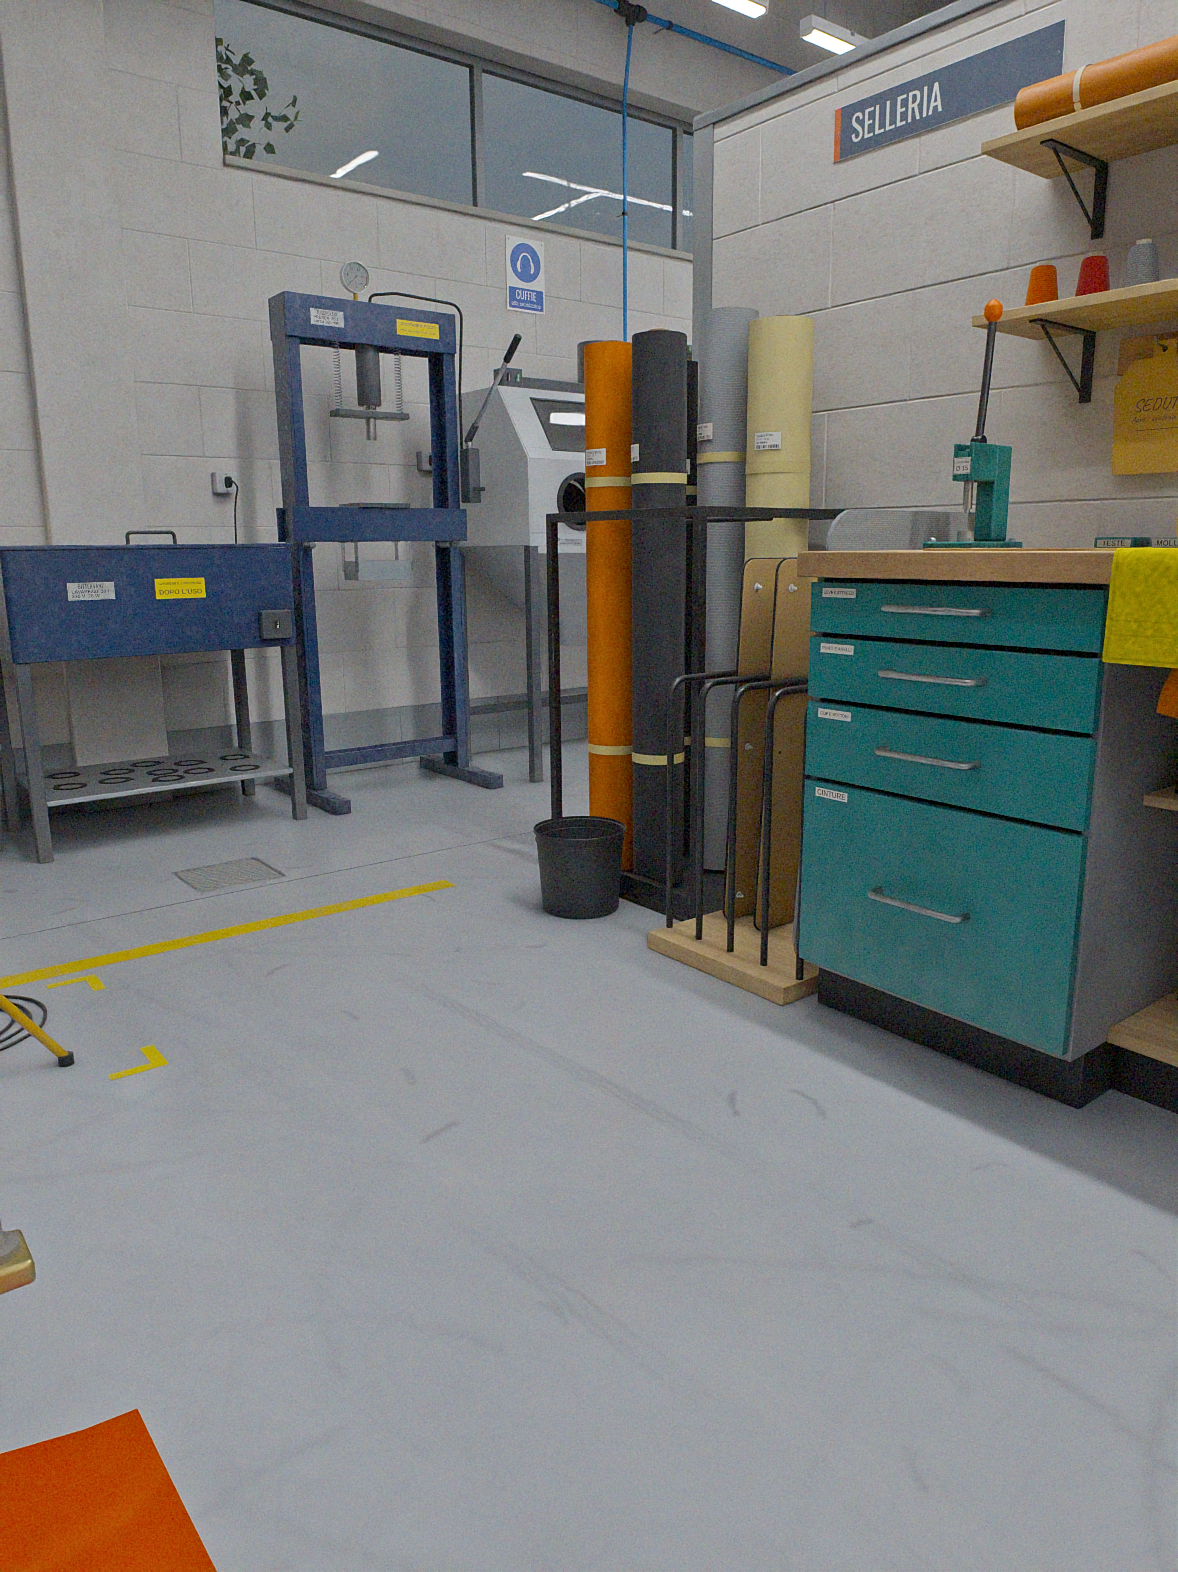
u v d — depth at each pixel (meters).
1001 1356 1.214
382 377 4.287
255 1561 0.971
